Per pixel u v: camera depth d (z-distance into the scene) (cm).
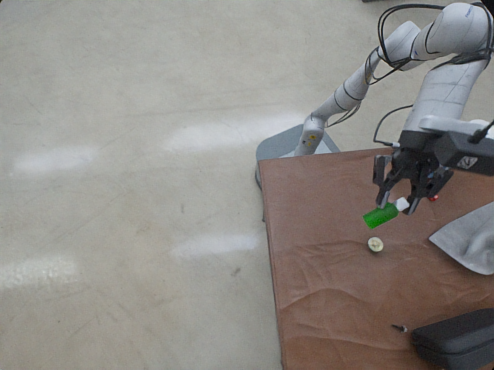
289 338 59.4
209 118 180.5
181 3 245.2
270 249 68.7
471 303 59.5
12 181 170.9
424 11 212.9
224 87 192.4
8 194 166.7
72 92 203.5
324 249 67.5
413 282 62.4
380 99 176.3
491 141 29.1
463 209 69.0
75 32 238.4
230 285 132.1
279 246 68.8
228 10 234.4
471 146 28.1
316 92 183.4
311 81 188.3
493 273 61.8
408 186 73.1
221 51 210.4
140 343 123.8
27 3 270.8
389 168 76.0
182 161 166.9
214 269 136.2
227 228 145.3
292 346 58.7
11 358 125.0
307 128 95.7
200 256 139.7
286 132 134.6
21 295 138.1
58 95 203.3
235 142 170.0
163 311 129.2
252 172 159.4
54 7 260.8
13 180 171.2
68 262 143.9
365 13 217.4
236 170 160.8
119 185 162.9
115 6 251.9
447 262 63.7
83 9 254.3
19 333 129.9
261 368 115.7
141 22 236.9
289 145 131.0
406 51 58.7
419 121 38.0
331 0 228.9
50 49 230.2
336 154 79.4
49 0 268.1
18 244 151.0
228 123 177.3
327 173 76.9
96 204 158.4
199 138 173.7
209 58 207.9
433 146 32.4
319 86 185.6
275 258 67.5
